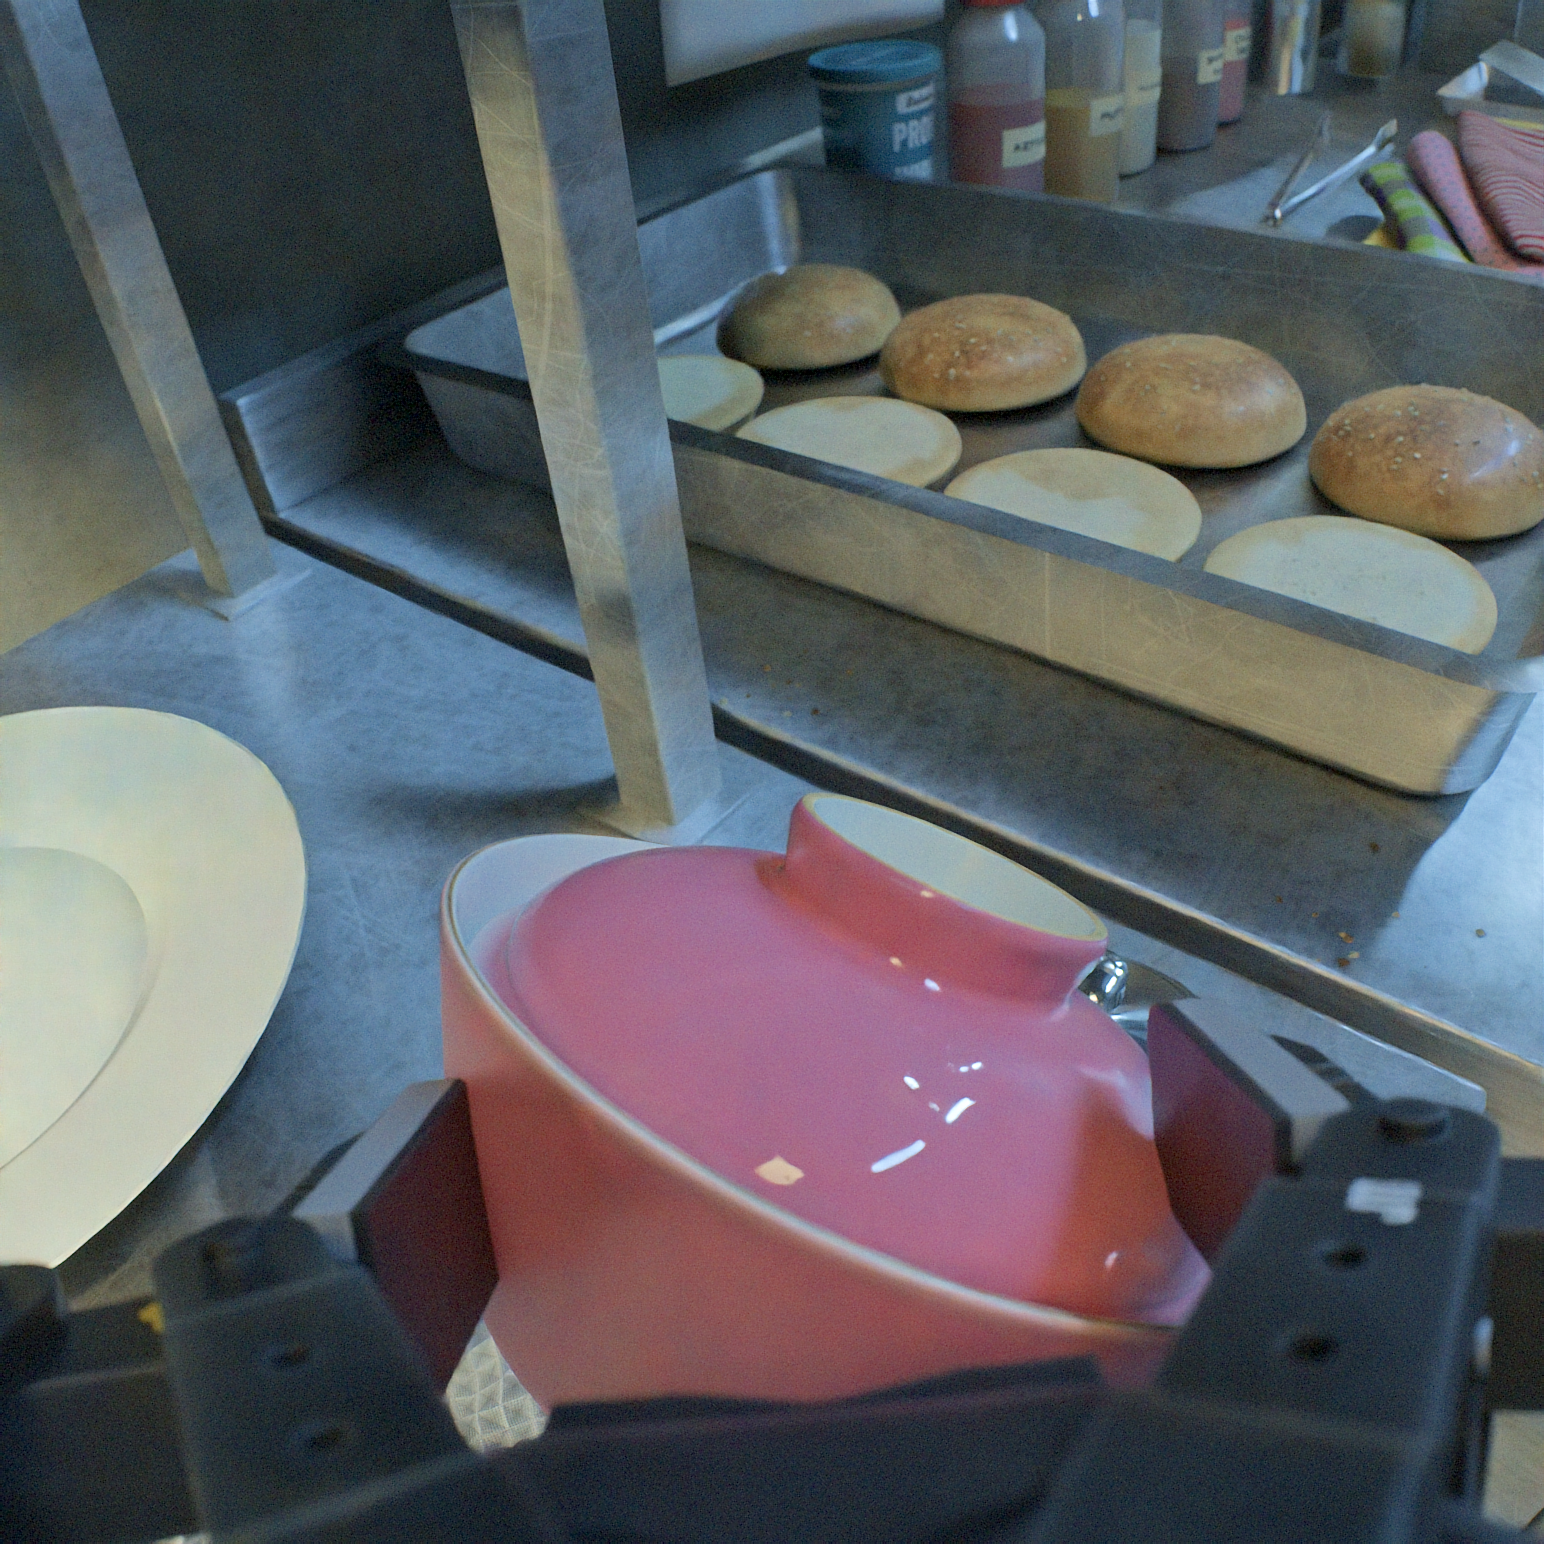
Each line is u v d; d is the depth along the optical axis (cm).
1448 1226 6.2
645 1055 12.2
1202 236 60.6
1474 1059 31.7
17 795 43.4
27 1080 34.9
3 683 52.6
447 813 42.8
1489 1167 7.8
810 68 72.2
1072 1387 6.4
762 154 79.3
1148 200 83.7
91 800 42.7
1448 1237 6.1
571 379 31.4
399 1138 11.5
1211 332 62.6
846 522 46.4
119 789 42.8
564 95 27.1
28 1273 8.9
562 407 32.2
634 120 71.8
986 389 59.2
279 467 60.2
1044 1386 6.6
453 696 48.0
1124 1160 12.7
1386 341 57.2
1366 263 56.1
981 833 39.9
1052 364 59.5
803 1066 12.0
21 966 38.4
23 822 43.0
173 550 59.9
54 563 55.5
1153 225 62.0
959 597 45.2
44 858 42.3
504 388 53.2
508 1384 26.8
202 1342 6.7
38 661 53.6
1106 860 37.9
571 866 18.4
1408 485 47.8
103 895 40.5
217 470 52.0
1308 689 37.6
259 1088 34.8
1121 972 25.7
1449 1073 30.9
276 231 57.8
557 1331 12.5
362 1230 9.8
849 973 13.3
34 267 50.0
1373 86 104.2
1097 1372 6.6
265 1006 34.0
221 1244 8.9
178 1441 8.5
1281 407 53.5
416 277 64.7
